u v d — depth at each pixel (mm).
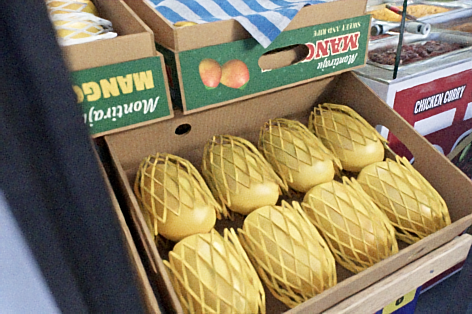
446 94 759
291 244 409
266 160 535
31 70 97
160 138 522
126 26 498
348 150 529
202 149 583
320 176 500
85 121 111
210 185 490
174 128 520
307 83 592
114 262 138
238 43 460
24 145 106
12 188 108
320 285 409
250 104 562
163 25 447
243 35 470
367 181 504
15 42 94
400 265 465
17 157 105
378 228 450
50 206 119
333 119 558
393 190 489
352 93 608
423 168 530
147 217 437
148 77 424
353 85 600
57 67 100
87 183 119
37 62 97
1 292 164
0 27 96
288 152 506
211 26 440
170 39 440
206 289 375
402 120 536
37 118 109
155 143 525
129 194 401
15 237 161
